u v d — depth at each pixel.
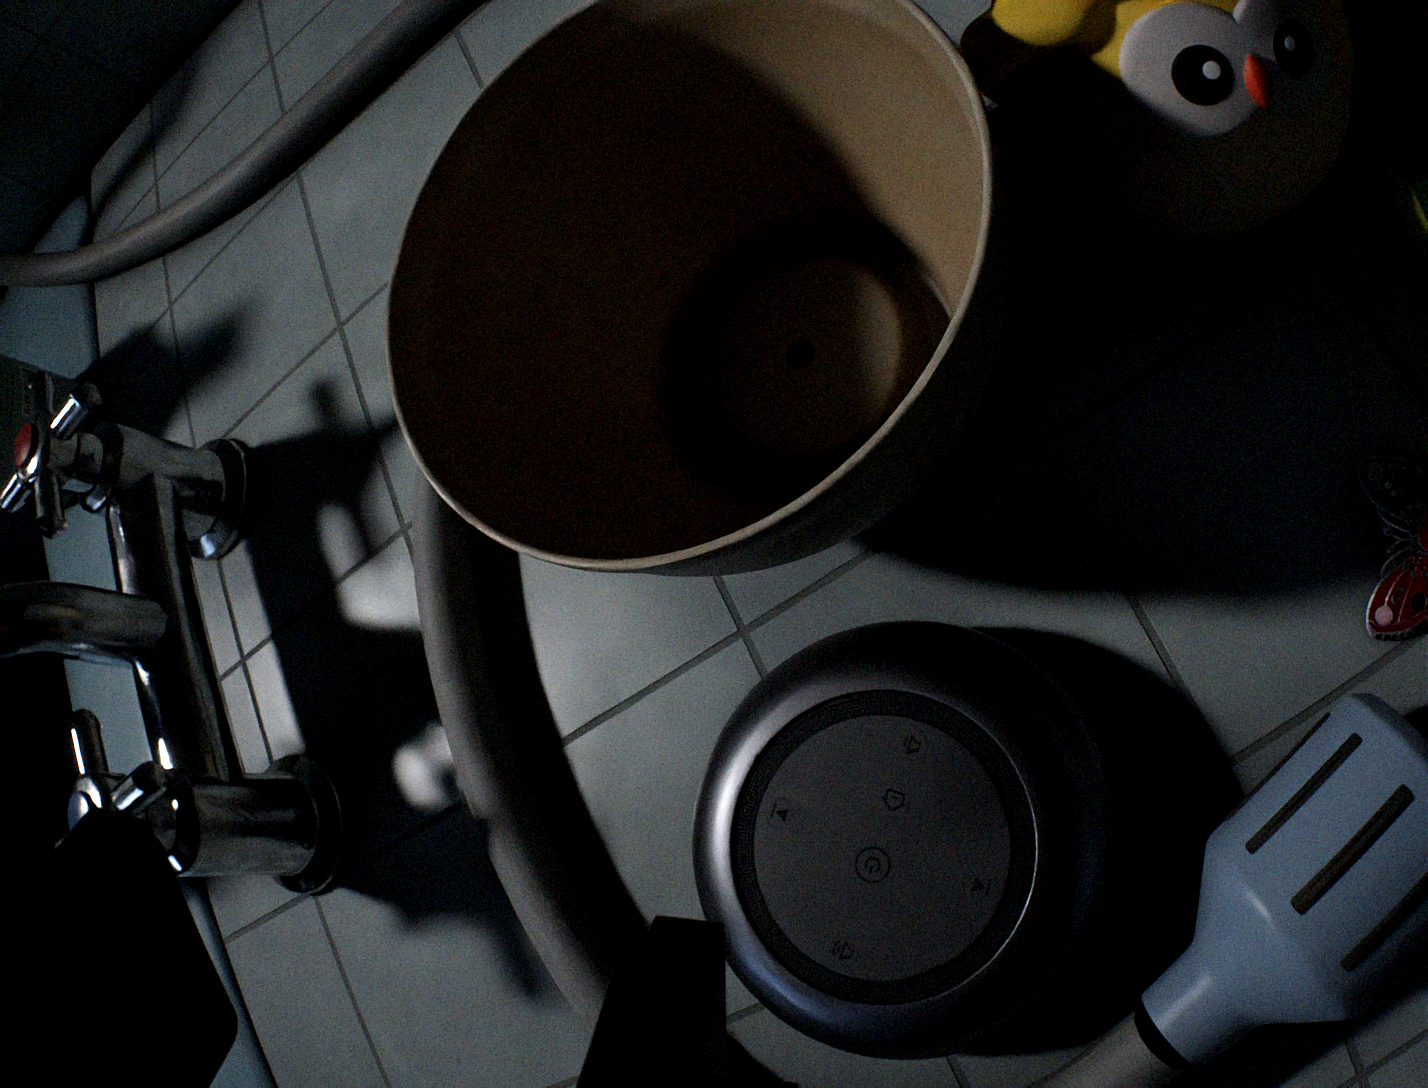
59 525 0.363
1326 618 0.261
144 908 0.086
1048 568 0.298
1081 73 0.235
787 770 0.282
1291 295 0.278
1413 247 0.261
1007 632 0.300
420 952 0.370
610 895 0.340
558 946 0.321
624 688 0.351
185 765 0.356
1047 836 0.249
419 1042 0.364
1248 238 0.286
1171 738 0.275
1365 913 0.190
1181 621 0.279
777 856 0.279
